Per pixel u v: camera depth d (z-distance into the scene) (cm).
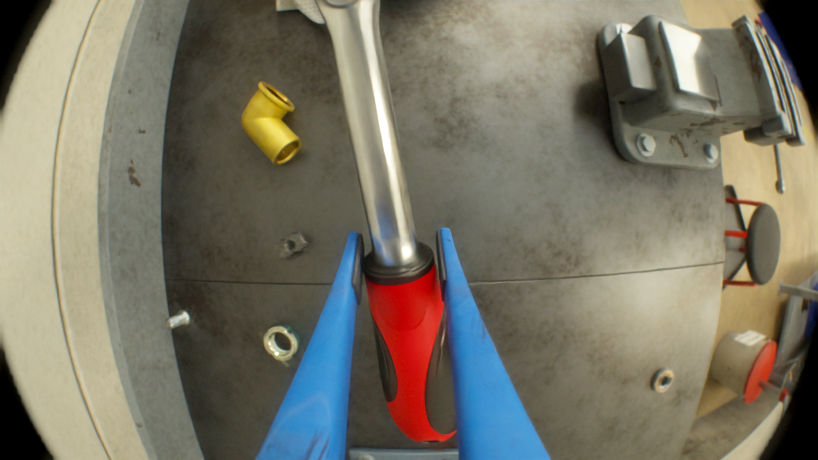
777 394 57.8
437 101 31.9
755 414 84.5
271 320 33.2
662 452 31.4
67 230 20.6
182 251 33.5
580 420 31.9
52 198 18.8
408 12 31.7
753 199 113.4
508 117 31.6
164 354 31.8
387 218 10.0
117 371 25.2
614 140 31.1
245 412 33.7
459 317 8.7
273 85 32.6
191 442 32.7
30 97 12.5
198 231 33.4
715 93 20.1
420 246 11.5
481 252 32.0
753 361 84.2
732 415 100.6
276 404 33.5
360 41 7.9
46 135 16.5
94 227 24.5
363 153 9.2
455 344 8.2
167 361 32.1
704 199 30.6
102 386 22.3
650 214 31.0
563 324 31.8
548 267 31.8
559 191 31.5
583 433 31.9
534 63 31.3
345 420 7.5
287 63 32.5
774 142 22.1
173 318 29.9
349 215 32.5
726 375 101.8
